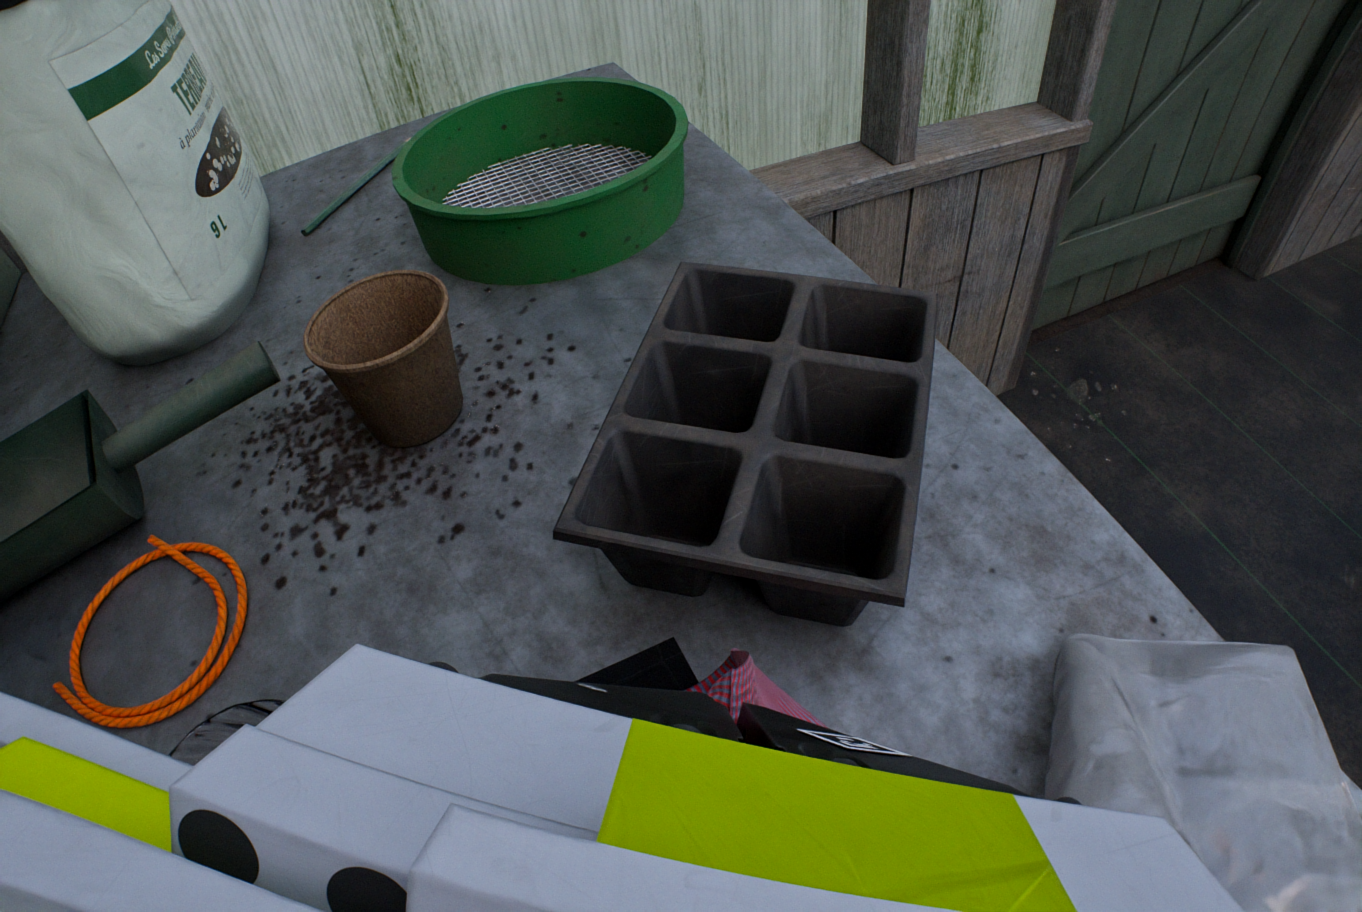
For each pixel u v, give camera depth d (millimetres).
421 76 797
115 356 475
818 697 315
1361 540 1328
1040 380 1666
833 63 1008
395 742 61
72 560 390
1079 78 1097
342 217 597
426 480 405
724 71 954
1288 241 1791
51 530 347
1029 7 1060
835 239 1127
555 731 70
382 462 416
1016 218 1263
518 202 573
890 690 314
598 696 98
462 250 495
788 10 923
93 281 423
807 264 498
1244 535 1364
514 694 75
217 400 404
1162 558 1352
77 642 348
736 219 538
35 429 392
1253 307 1791
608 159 604
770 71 980
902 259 1226
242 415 453
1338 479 1426
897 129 1027
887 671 319
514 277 503
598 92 587
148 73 398
